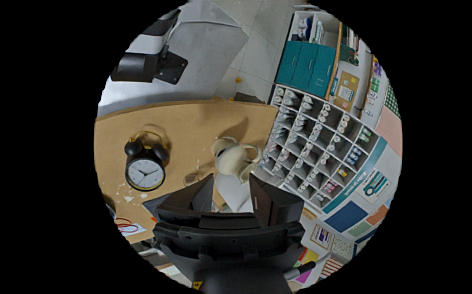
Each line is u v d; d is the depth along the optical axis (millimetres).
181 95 221
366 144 900
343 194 1035
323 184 1306
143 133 134
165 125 165
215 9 108
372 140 749
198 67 209
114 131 80
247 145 246
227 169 240
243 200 291
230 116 282
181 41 133
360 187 1131
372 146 712
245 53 911
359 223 1024
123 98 105
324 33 864
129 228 125
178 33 112
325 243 1213
